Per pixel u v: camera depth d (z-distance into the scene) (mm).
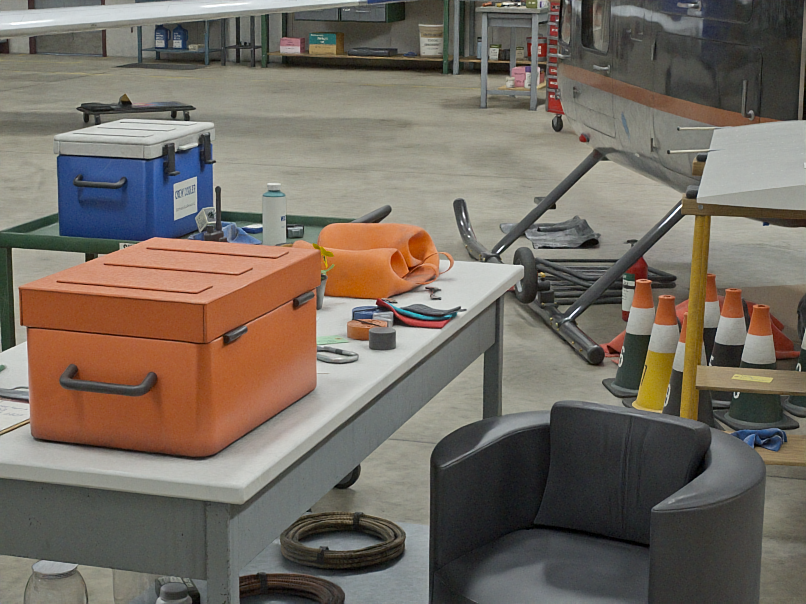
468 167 12541
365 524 4420
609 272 7511
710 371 5596
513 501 3916
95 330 2781
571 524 3894
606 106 8293
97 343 2784
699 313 5376
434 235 9888
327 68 20379
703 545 3446
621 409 3823
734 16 6764
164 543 2767
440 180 11922
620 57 8020
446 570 3668
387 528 4365
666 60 7392
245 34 21136
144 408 2779
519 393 6648
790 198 4358
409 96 17350
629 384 6638
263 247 3153
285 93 17541
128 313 2755
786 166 4712
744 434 4843
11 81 18542
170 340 2744
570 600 3503
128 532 2783
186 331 2728
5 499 2838
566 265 8713
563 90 9099
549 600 3507
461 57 20281
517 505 3927
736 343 6471
